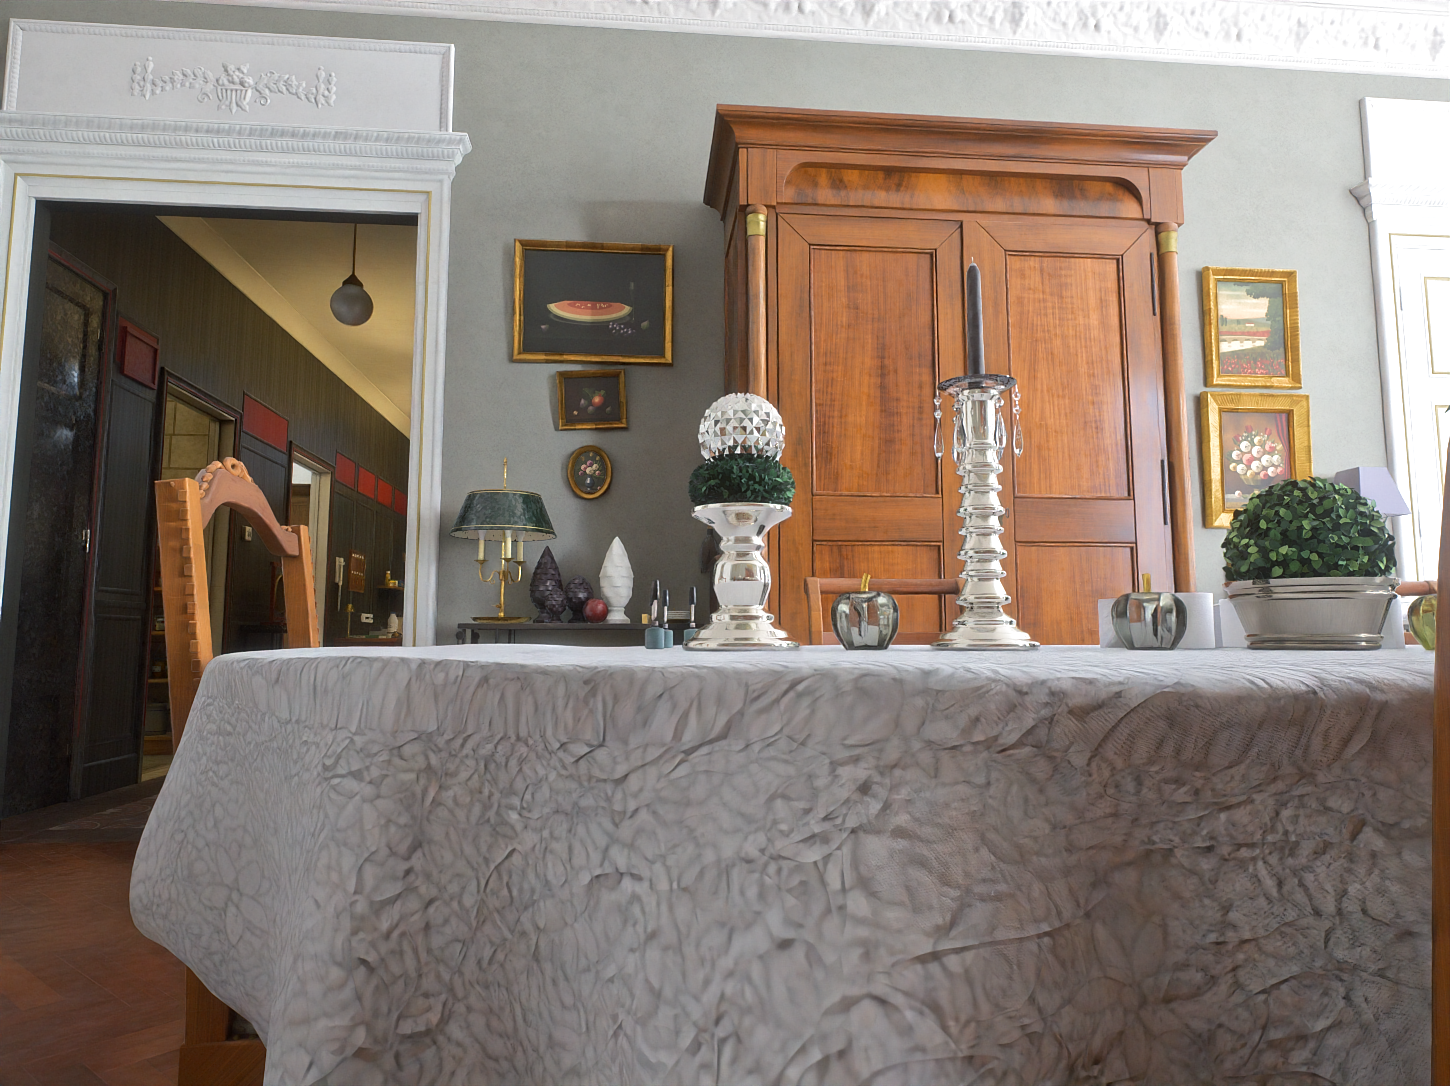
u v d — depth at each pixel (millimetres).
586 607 3333
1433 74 4254
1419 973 334
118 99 3674
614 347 3757
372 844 461
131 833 3654
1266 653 790
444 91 3792
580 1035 425
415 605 3557
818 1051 313
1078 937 350
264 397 6597
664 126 3893
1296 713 341
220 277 5893
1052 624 3181
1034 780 349
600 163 3849
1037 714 348
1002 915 340
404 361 8164
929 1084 311
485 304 3739
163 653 6592
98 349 4581
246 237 5660
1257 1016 351
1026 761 349
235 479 1012
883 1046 311
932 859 340
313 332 7336
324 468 7863
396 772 467
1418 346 4115
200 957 658
